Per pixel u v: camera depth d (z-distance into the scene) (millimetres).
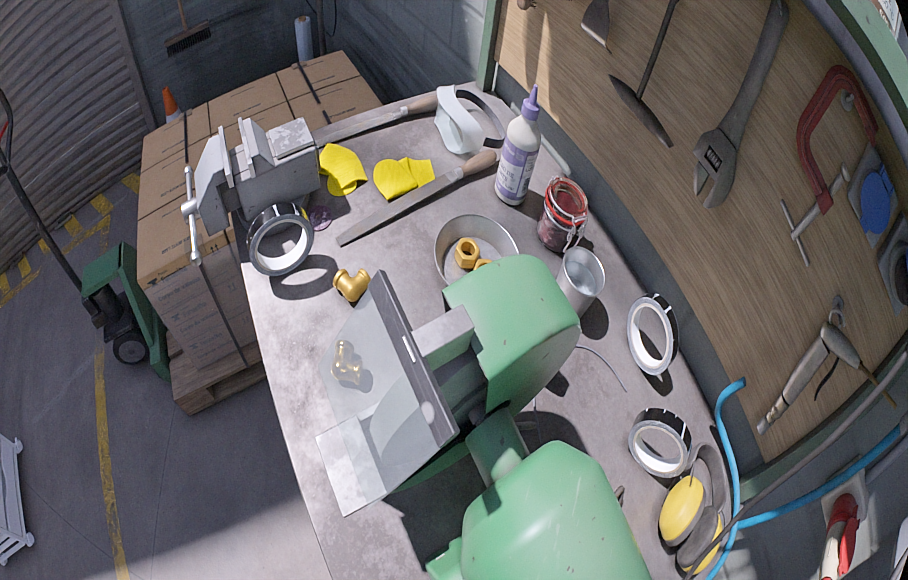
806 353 245
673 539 360
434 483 468
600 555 208
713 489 419
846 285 177
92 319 1218
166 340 1394
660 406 507
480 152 730
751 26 239
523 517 237
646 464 451
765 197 309
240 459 1306
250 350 1362
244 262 627
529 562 220
